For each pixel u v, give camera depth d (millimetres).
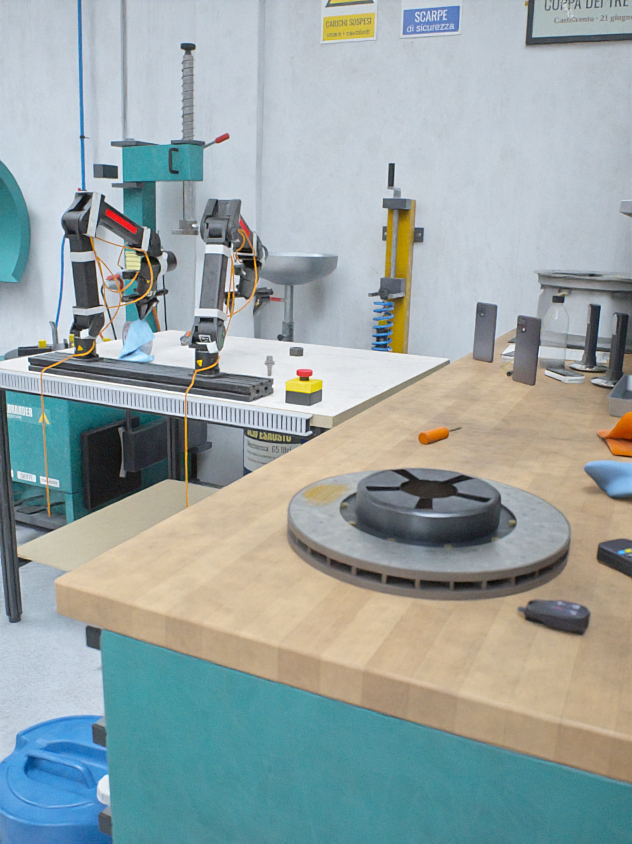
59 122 3814
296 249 3410
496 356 2237
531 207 2950
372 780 658
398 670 634
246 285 2275
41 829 1124
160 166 3263
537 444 1324
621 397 1702
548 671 637
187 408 1892
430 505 1016
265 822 722
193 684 723
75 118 3768
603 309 2421
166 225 3672
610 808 569
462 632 698
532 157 2908
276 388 2026
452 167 3045
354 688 646
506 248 3023
